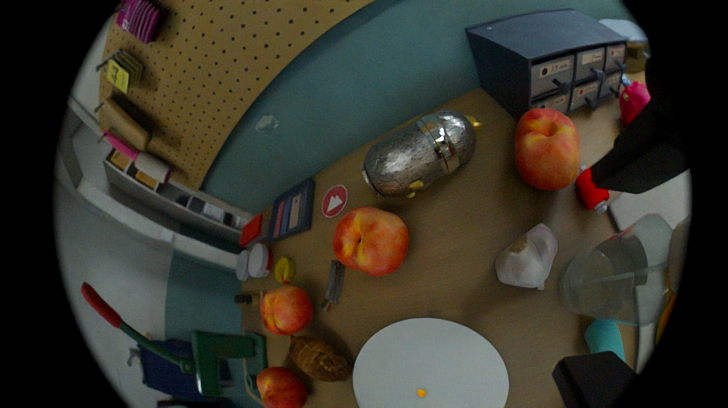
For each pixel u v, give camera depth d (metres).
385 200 0.292
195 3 0.073
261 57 0.189
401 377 0.157
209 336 0.220
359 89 0.281
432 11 0.171
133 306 0.416
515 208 0.180
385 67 0.251
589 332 0.060
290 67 0.227
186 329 0.746
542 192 0.165
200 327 0.863
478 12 0.160
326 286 0.284
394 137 0.215
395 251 0.185
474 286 0.174
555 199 0.152
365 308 0.232
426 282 0.206
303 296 0.254
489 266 0.174
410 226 0.250
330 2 0.145
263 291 0.364
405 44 0.219
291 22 0.158
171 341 0.534
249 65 0.193
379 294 0.231
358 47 0.219
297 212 0.408
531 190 0.175
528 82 0.135
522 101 0.170
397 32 0.202
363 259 0.187
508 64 0.151
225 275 1.298
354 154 0.388
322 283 0.291
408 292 0.212
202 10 0.089
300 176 0.447
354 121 0.336
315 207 0.386
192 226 1.159
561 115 0.112
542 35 0.106
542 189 0.150
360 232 0.201
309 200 0.386
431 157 0.198
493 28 0.157
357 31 0.197
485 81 0.242
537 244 0.116
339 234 0.207
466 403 0.104
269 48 0.181
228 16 0.118
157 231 0.699
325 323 0.253
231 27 0.134
